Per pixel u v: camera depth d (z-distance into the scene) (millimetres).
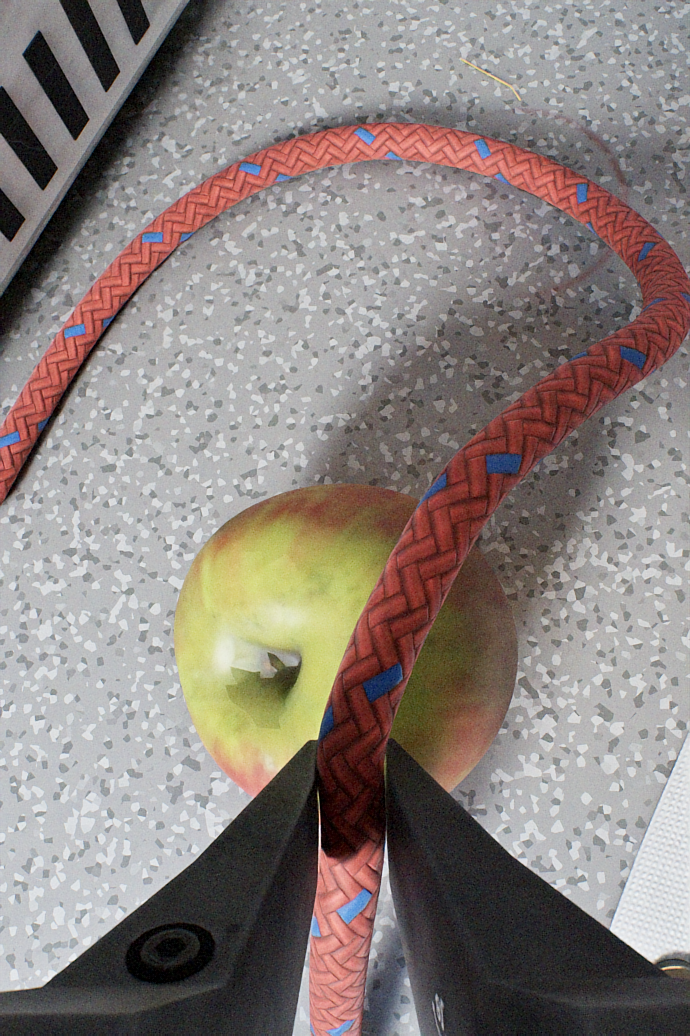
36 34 181
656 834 180
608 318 211
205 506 209
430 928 84
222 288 224
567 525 199
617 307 211
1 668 204
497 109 229
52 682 202
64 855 192
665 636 191
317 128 233
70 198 236
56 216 235
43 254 232
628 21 232
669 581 194
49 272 231
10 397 222
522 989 56
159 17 219
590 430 204
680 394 204
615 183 220
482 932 70
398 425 210
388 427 210
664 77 227
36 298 229
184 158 235
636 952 67
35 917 189
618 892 179
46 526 212
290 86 238
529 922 71
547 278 215
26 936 188
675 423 203
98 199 235
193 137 237
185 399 217
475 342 213
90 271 229
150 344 222
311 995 130
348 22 242
